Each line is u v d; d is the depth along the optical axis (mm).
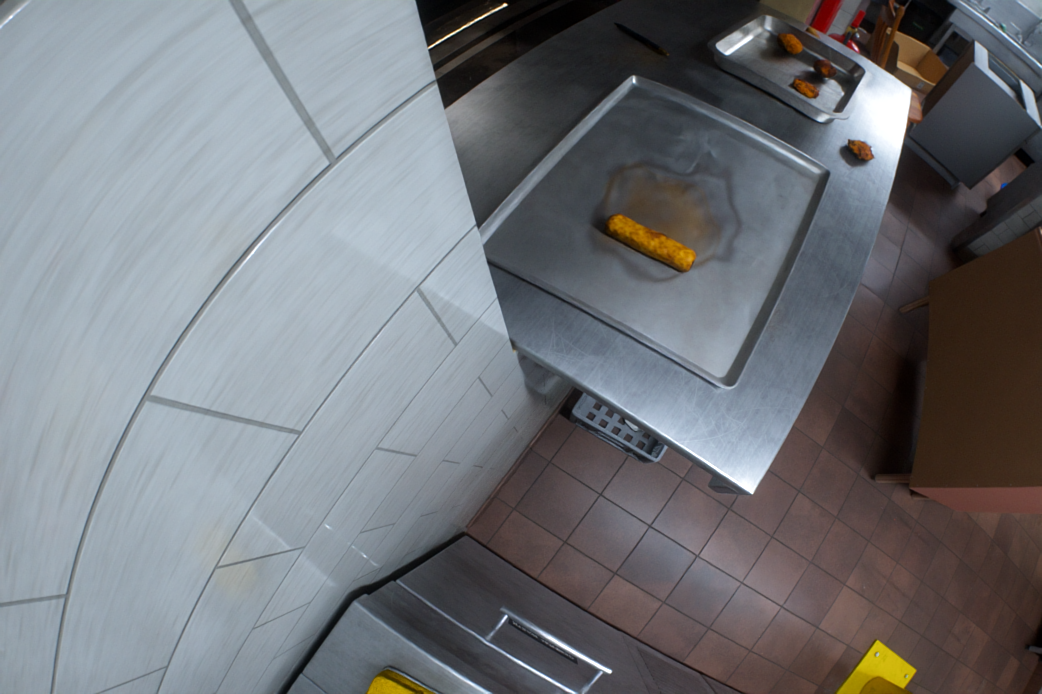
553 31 1838
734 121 492
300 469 217
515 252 454
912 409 1409
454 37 1838
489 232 458
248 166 87
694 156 484
